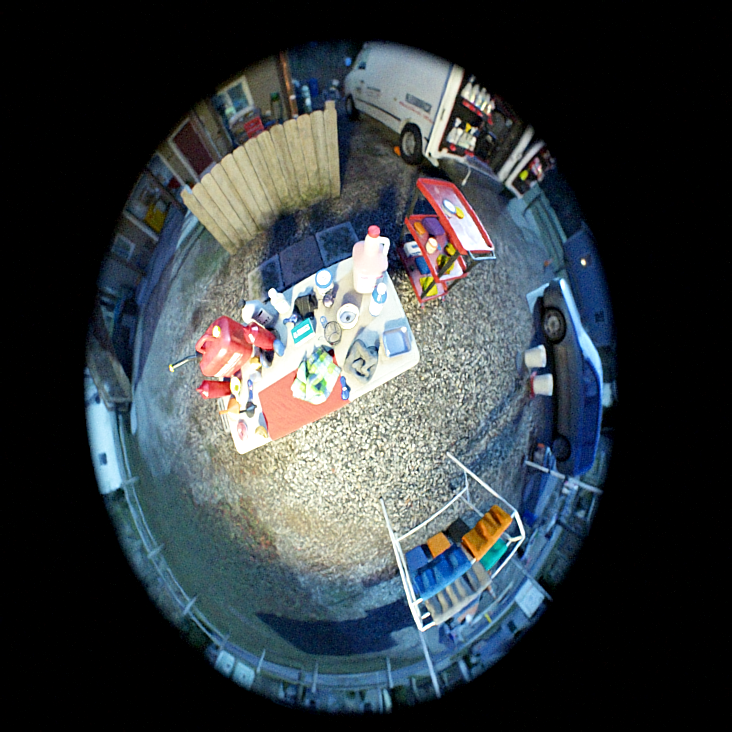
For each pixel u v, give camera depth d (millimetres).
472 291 1482
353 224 1497
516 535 1343
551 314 1157
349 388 693
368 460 1415
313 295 692
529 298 1501
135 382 1397
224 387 626
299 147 715
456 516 1388
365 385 696
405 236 1502
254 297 1457
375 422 1425
